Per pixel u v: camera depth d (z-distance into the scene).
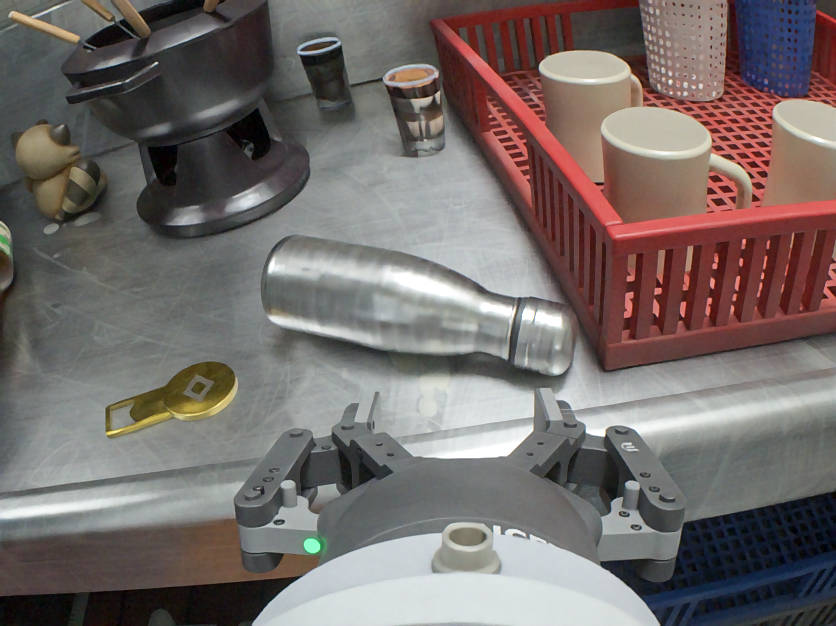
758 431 0.246
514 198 0.504
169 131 0.580
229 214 0.625
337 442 0.238
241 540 0.209
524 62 0.631
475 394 0.395
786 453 0.248
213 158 0.607
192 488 0.358
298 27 0.756
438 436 0.320
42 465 0.505
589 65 0.420
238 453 0.439
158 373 0.527
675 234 0.286
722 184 0.403
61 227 0.798
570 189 0.349
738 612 0.558
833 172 0.273
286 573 0.382
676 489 0.156
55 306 0.664
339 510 0.190
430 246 0.511
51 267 0.730
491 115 0.595
